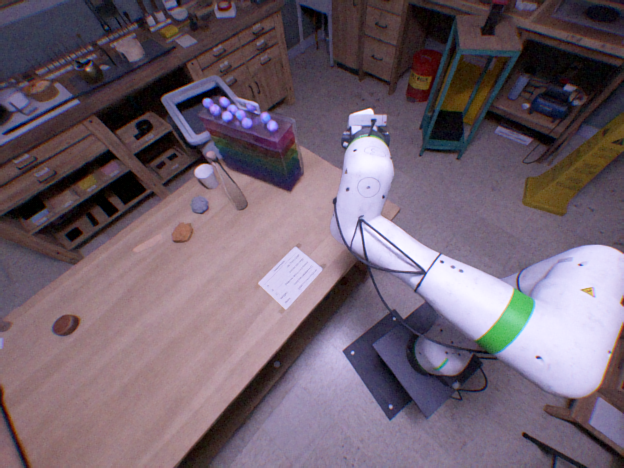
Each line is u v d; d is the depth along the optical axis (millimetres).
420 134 2512
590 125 2313
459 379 929
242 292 938
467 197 2149
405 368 953
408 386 927
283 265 976
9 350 884
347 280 1655
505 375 1550
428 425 1456
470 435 1426
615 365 1293
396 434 1444
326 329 1721
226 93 1686
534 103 2043
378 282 1852
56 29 1709
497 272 1843
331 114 2710
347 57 2824
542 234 1962
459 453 1393
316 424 1483
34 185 1575
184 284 963
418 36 2602
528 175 2223
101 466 725
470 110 2373
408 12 2175
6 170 1447
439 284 468
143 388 810
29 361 864
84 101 1522
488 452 1389
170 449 735
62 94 1544
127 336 886
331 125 2633
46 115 1457
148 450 737
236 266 987
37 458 741
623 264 444
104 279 989
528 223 2011
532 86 2267
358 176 474
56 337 896
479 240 1964
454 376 875
